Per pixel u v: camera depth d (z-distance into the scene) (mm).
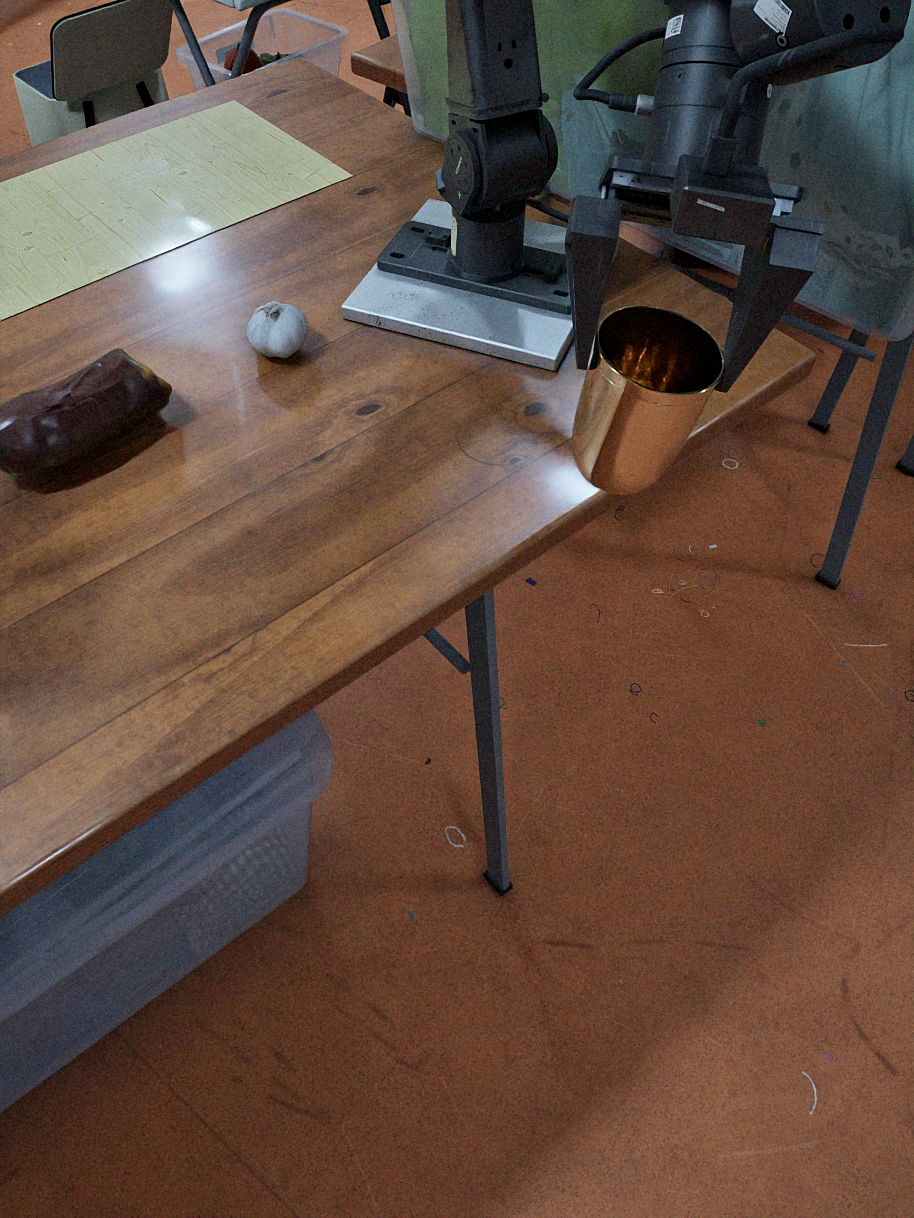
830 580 1617
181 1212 1050
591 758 1418
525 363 791
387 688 1492
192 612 630
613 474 596
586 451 596
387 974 1221
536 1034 1176
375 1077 1143
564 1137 1104
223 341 810
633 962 1232
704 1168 1083
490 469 715
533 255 851
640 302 850
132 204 949
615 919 1267
